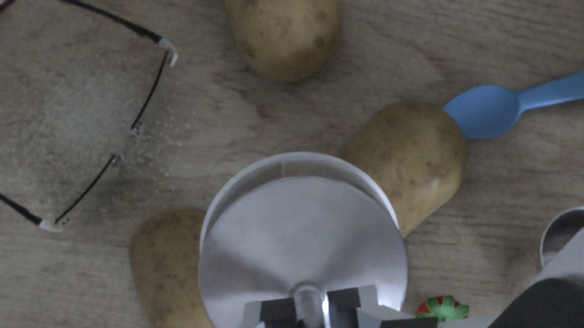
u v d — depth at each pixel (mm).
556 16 491
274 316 209
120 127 467
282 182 248
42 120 466
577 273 58
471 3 490
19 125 465
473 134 467
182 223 393
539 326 56
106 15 453
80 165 463
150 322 386
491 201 469
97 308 449
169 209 404
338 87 477
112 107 469
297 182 248
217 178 464
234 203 249
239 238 249
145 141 467
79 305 449
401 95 477
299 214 247
